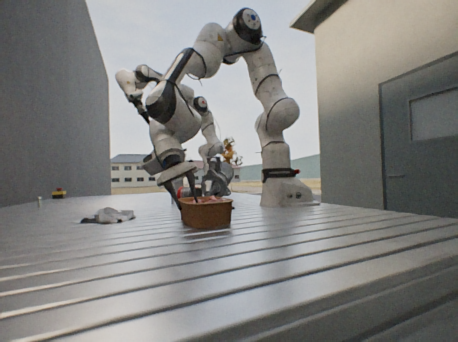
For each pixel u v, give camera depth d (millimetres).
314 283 210
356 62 2512
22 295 205
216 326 153
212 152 1524
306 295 190
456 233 365
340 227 443
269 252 301
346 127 2652
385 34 2214
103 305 184
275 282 222
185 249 326
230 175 1229
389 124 2199
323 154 2991
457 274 263
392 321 241
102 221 548
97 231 466
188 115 619
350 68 2584
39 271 261
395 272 228
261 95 785
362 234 377
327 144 2924
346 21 2620
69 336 155
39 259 303
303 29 3288
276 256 285
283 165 779
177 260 282
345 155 2673
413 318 245
